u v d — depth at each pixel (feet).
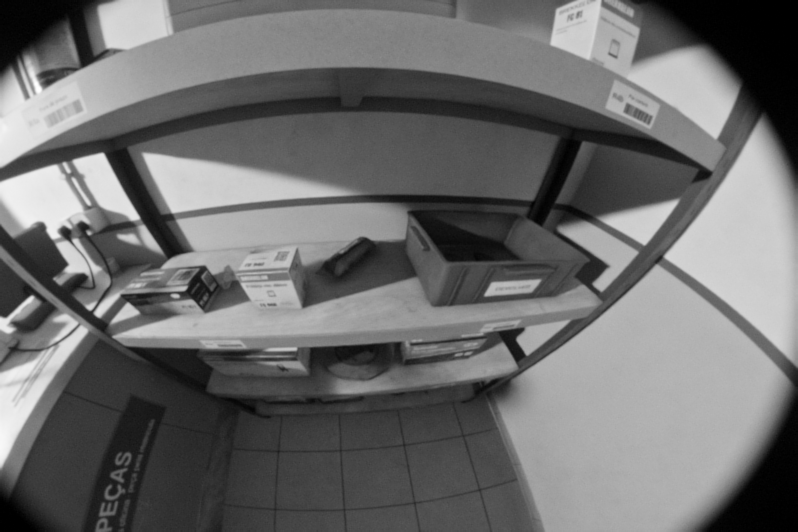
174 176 1.310
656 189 0.961
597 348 1.581
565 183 1.611
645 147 0.769
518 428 2.555
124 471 1.044
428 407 3.410
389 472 2.568
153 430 1.534
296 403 3.103
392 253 1.762
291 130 1.220
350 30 0.264
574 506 1.302
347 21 0.249
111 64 0.206
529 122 1.191
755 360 0.416
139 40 0.552
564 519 1.329
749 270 0.483
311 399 2.990
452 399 3.179
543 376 2.245
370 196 1.661
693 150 0.396
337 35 0.271
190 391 2.253
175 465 1.603
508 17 0.659
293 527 1.866
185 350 2.336
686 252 0.847
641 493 0.779
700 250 0.756
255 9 0.275
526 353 2.578
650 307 1.124
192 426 2.093
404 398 3.227
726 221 0.574
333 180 1.532
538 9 0.580
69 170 1.014
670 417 0.833
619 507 0.878
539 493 1.836
